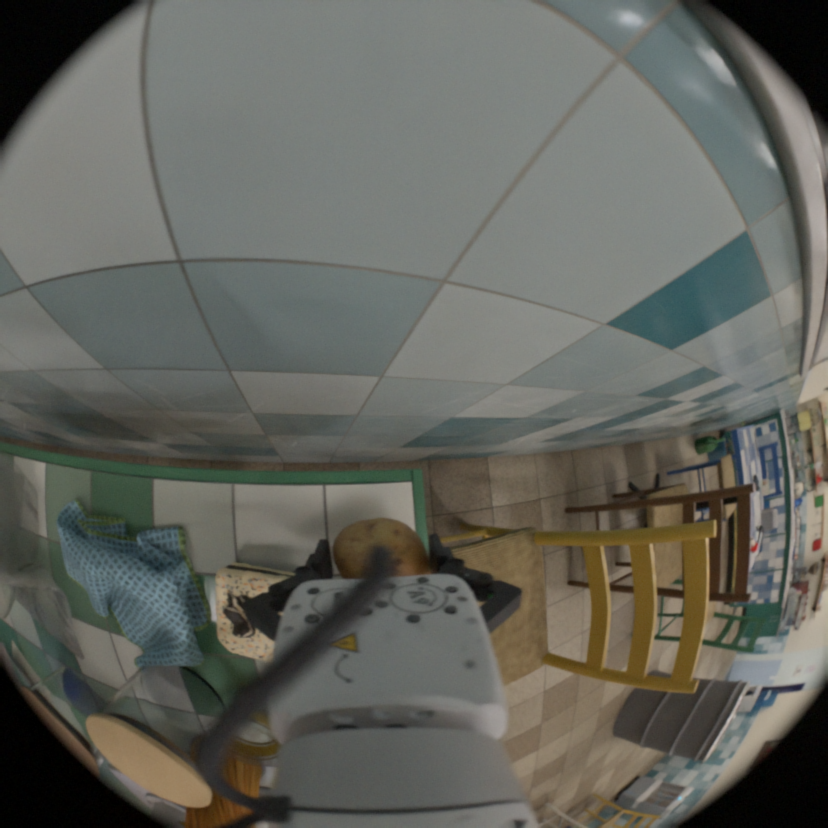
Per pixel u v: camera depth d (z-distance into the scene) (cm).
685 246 12.3
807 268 7.9
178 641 14.2
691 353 28.5
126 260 10.0
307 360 25.2
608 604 46.8
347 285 16.5
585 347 26.6
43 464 14.1
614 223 11.9
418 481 29.6
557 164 9.1
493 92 6.3
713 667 152.6
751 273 12.6
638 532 42.9
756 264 11.5
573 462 134.6
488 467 117.4
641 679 32.4
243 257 12.8
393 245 13.9
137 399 28.4
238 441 56.4
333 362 26.2
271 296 16.3
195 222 9.8
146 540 17.7
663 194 9.3
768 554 141.9
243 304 16.5
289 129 7.1
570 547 120.5
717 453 195.5
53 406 24.7
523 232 13.2
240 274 13.9
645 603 39.5
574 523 125.0
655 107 5.1
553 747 81.6
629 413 62.1
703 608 28.6
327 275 15.4
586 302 19.3
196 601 18.4
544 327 22.8
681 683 24.5
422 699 6.1
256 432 49.6
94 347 15.9
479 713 6.2
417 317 20.6
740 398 64.7
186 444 57.3
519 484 120.2
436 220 12.5
